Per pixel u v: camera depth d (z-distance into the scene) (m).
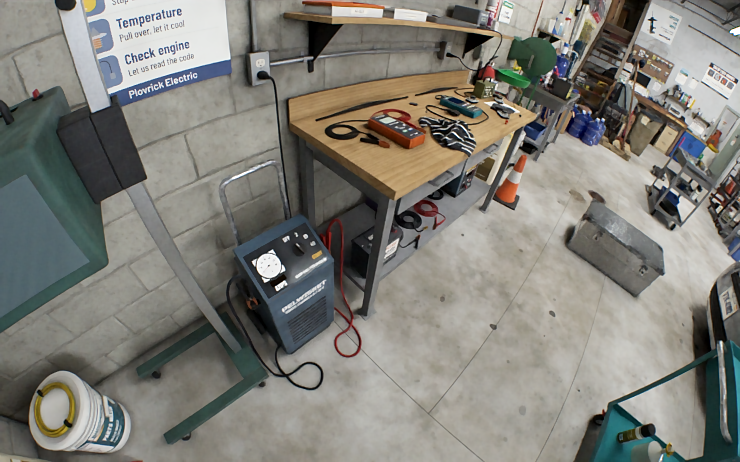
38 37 0.323
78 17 0.235
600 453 0.889
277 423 1.057
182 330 1.276
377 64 1.248
